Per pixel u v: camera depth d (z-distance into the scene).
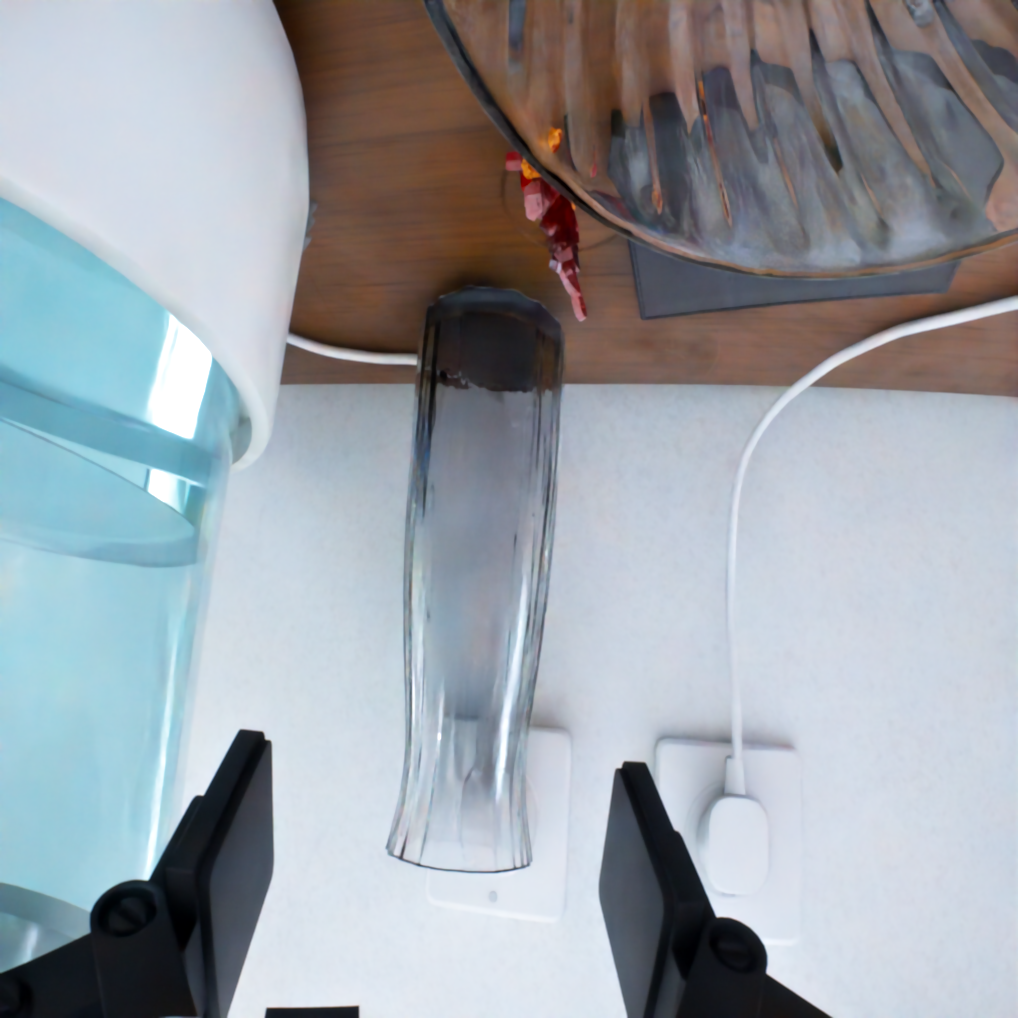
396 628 0.369
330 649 0.372
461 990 0.318
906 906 0.293
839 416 0.357
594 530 0.364
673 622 0.345
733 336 0.304
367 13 0.174
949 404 0.348
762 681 0.331
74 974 0.079
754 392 0.369
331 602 0.379
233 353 0.148
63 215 0.104
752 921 0.297
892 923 0.292
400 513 0.386
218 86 0.136
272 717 0.368
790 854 0.301
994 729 0.305
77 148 0.105
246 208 0.148
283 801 0.355
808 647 0.331
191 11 0.127
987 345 0.281
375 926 0.332
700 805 0.313
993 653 0.313
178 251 0.126
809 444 0.356
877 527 0.339
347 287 0.296
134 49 0.115
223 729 0.371
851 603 0.332
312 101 0.203
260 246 0.157
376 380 0.376
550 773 0.328
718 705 0.332
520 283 0.283
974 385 0.314
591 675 0.346
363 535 0.386
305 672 0.372
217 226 0.138
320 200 0.245
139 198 0.117
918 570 0.330
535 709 0.346
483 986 0.317
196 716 0.376
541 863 0.319
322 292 0.301
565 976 0.312
